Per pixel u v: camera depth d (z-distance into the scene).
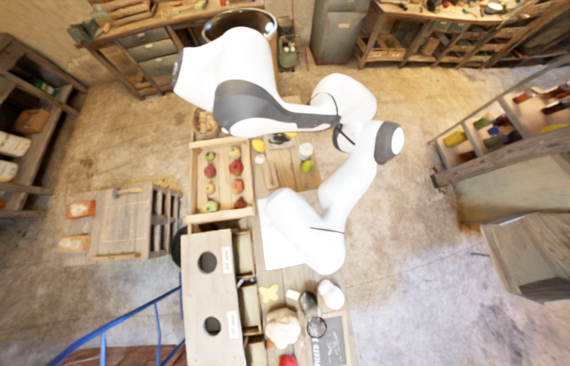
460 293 1.256
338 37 1.821
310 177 0.828
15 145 1.434
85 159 1.743
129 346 1.128
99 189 1.615
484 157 1.086
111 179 1.655
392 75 2.177
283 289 0.660
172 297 1.288
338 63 2.238
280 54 1.890
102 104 2.038
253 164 0.853
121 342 1.141
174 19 1.245
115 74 1.593
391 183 1.635
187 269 0.554
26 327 1.163
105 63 1.450
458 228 1.464
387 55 2.051
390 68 2.229
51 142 1.839
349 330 0.601
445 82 2.173
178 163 1.717
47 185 1.627
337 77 0.329
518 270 0.858
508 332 1.134
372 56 2.048
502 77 2.300
